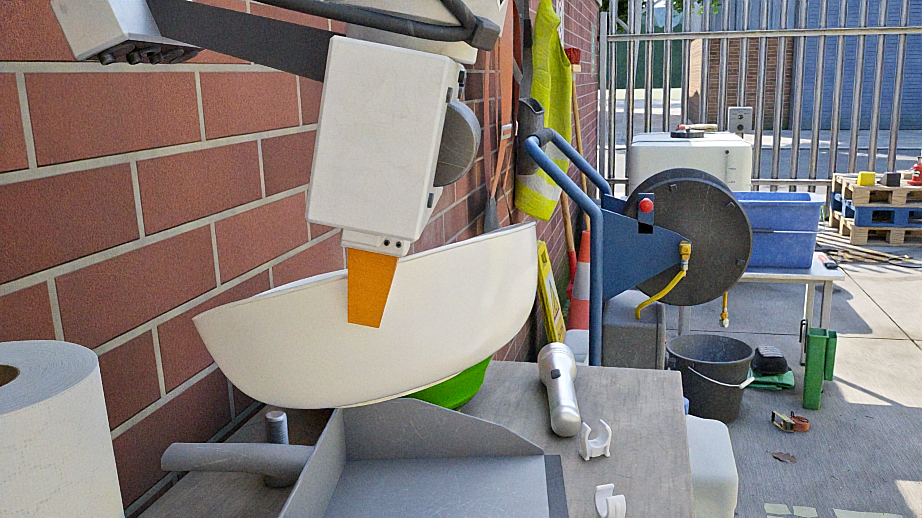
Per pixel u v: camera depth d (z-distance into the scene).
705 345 2.956
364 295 0.339
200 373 0.755
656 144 4.424
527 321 2.911
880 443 2.570
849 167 6.199
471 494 0.660
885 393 2.968
